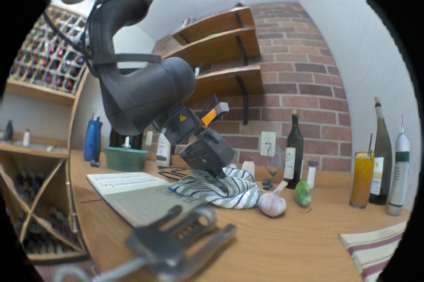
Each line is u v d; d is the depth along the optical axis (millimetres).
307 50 459
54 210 354
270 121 568
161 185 299
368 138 218
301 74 489
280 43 543
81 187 168
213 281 65
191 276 69
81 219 87
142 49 1115
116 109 133
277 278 59
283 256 88
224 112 331
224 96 684
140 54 139
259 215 202
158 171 546
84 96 684
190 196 248
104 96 128
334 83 391
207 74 503
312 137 459
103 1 52
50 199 378
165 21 929
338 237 82
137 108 151
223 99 696
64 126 552
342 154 371
